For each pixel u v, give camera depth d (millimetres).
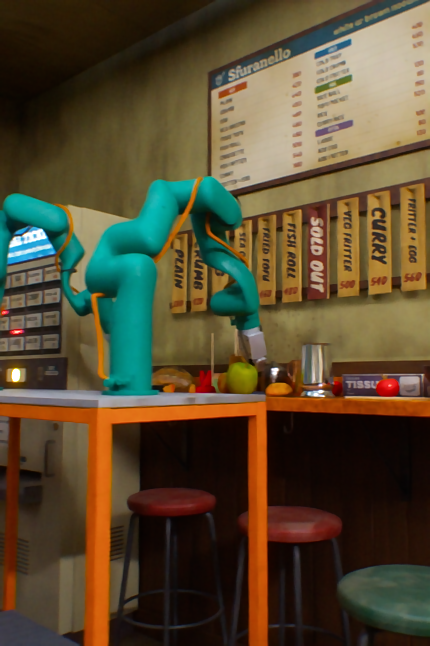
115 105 2769
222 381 1902
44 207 1906
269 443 2086
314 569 1938
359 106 1932
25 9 2460
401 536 1761
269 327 2120
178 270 2391
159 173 2545
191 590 2171
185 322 2386
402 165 1839
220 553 2192
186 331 2380
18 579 2333
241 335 1899
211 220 1641
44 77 3016
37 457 2307
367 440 1851
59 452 2219
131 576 2400
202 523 2257
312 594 1938
